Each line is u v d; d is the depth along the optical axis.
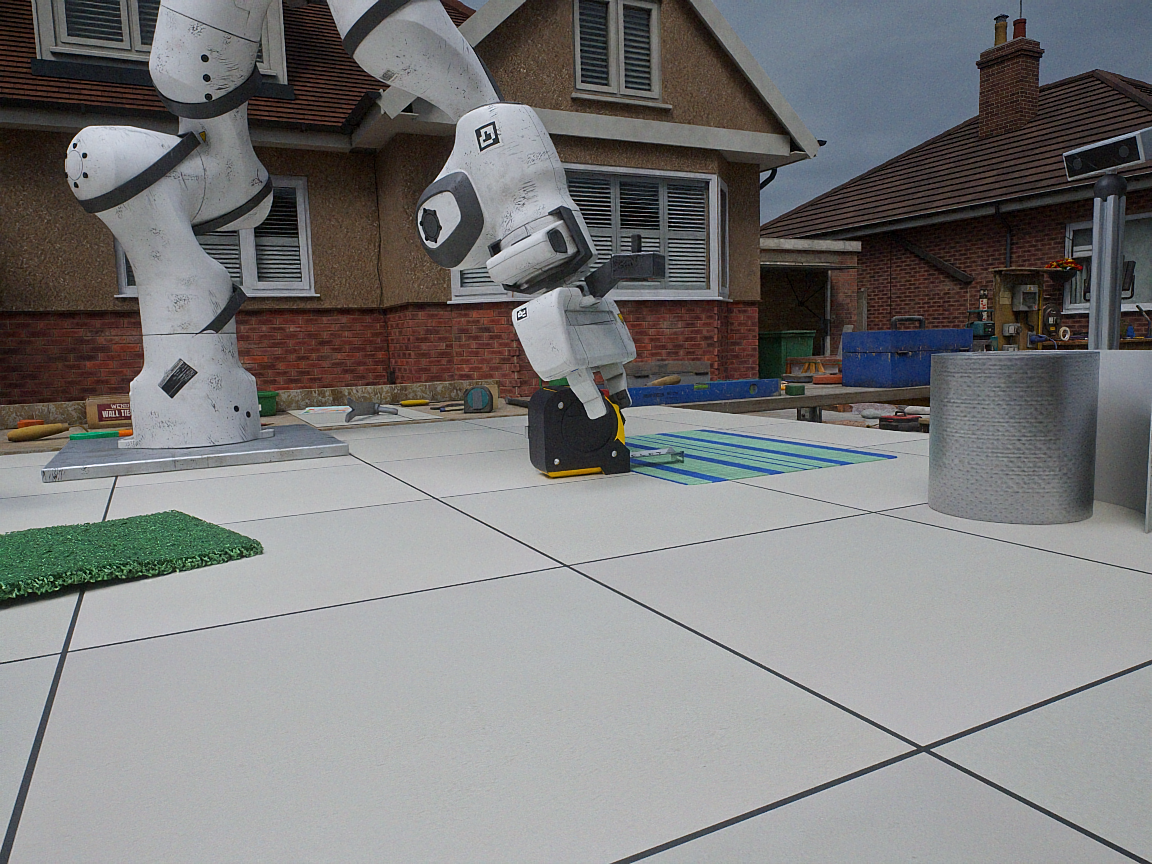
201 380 1.010
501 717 0.290
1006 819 0.220
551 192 0.770
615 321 0.863
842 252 14.462
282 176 8.062
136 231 0.961
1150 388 0.557
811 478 0.748
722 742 0.267
